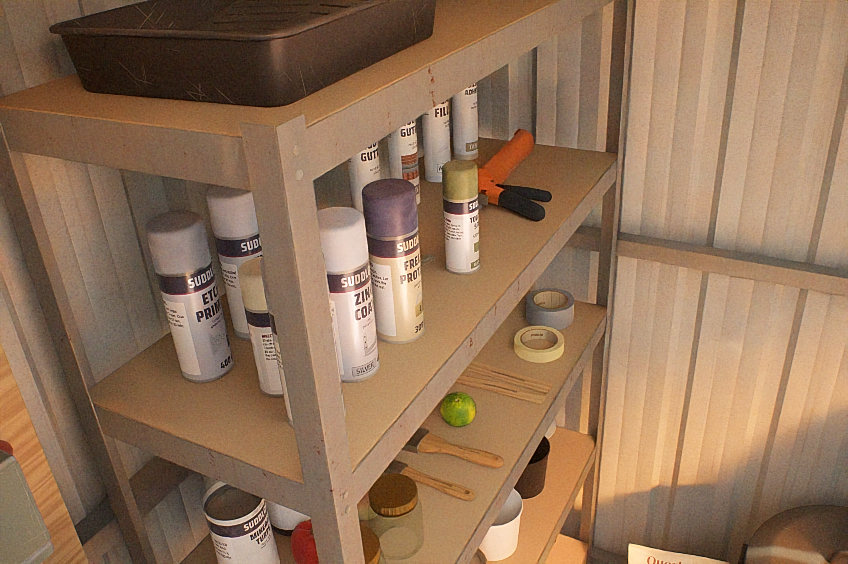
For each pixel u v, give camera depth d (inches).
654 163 62.02
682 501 76.68
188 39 25.11
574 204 52.03
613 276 65.55
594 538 84.96
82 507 39.69
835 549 58.72
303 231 24.17
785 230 59.42
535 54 62.71
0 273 33.48
